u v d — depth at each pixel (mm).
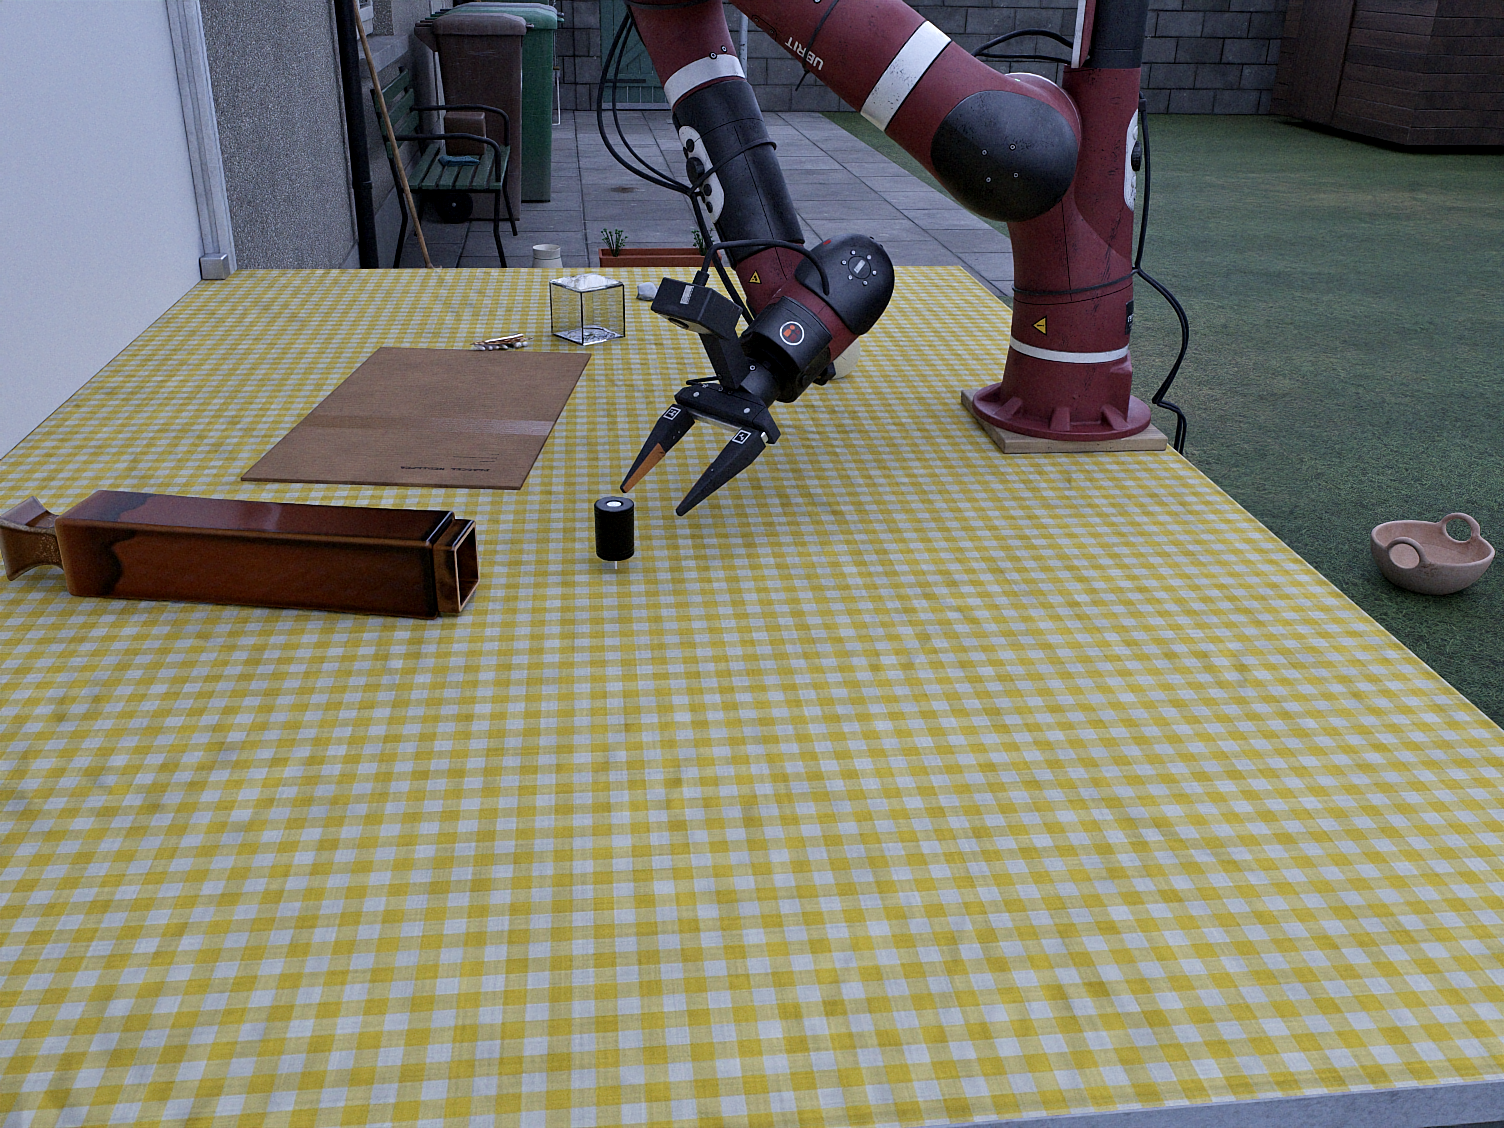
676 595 1171
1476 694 2746
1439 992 740
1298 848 857
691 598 1167
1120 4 1379
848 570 1226
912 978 742
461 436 1522
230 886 801
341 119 4931
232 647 1069
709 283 2251
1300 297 5921
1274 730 988
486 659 1060
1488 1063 694
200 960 743
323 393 1667
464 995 723
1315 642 1116
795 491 1401
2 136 1465
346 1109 651
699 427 1580
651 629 1112
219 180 2177
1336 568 3299
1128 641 1111
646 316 2043
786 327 1221
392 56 6049
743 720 985
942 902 802
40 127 1568
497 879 813
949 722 988
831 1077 676
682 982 735
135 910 780
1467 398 4605
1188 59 12404
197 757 926
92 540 1117
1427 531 3310
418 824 861
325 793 890
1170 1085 676
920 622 1134
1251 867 839
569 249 6521
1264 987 741
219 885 802
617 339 1922
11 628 1091
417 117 6442
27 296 1517
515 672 1042
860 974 744
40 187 1562
